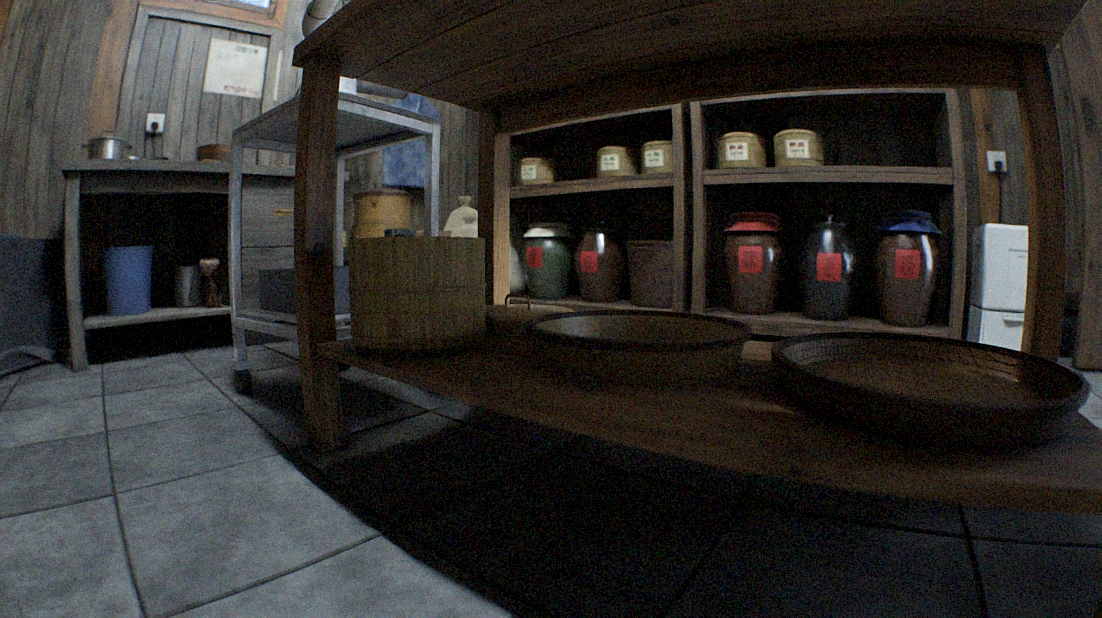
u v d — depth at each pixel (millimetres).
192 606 330
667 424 386
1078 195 1105
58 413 721
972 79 468
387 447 802
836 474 284
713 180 1778
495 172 1054
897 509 509
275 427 851
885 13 459
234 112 1937
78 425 687
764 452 318
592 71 827
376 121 934
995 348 446
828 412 371
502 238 1090
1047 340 431
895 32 500
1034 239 446
